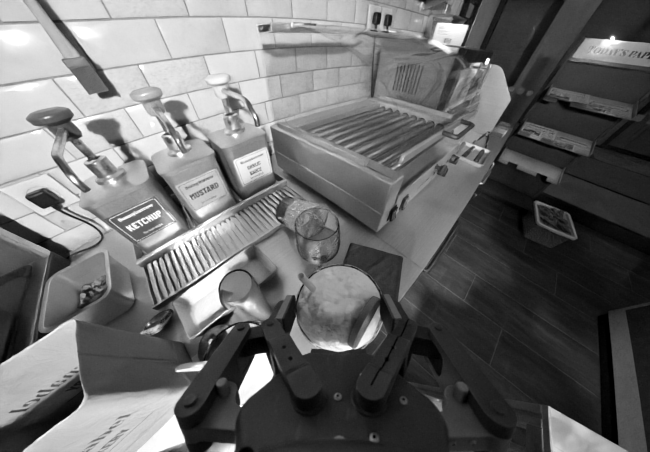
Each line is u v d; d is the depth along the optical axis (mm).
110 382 143
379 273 398
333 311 137
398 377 76
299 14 498
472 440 56
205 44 402
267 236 464
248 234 467
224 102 392
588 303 1197
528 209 1834
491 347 1044
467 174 675
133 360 183
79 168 365
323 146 434
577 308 1177
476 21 1288
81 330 153
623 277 1331
